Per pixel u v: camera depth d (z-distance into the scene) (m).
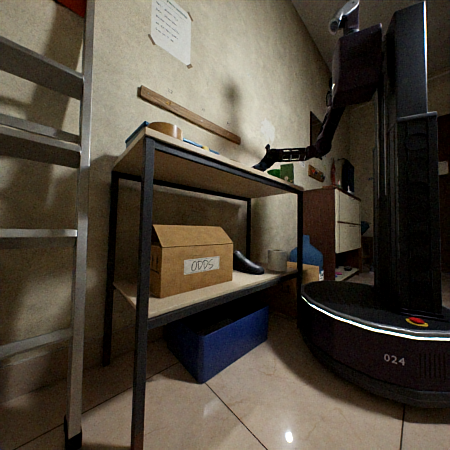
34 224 0.578
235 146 1.218
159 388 0.582
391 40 0.688
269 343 0.824
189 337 0.645
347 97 0.808
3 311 0.533
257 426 0.476
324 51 2.300
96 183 0.691
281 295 1.127
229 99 1.186
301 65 1.934
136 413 0.403
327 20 1.961
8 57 0.462
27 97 0.572
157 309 0.462
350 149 3.257
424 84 0.621
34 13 0.586
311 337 0.699
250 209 1.254
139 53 0.806
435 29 2.026
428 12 1.871
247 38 1.322
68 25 0.642
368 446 0.436
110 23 0.731
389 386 0.515
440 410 0.529
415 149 0.612
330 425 0.482
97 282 0.689
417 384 0.495
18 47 0.455
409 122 0.623
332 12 1.888
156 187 0.848
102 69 0.710
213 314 0.972
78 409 0.424
